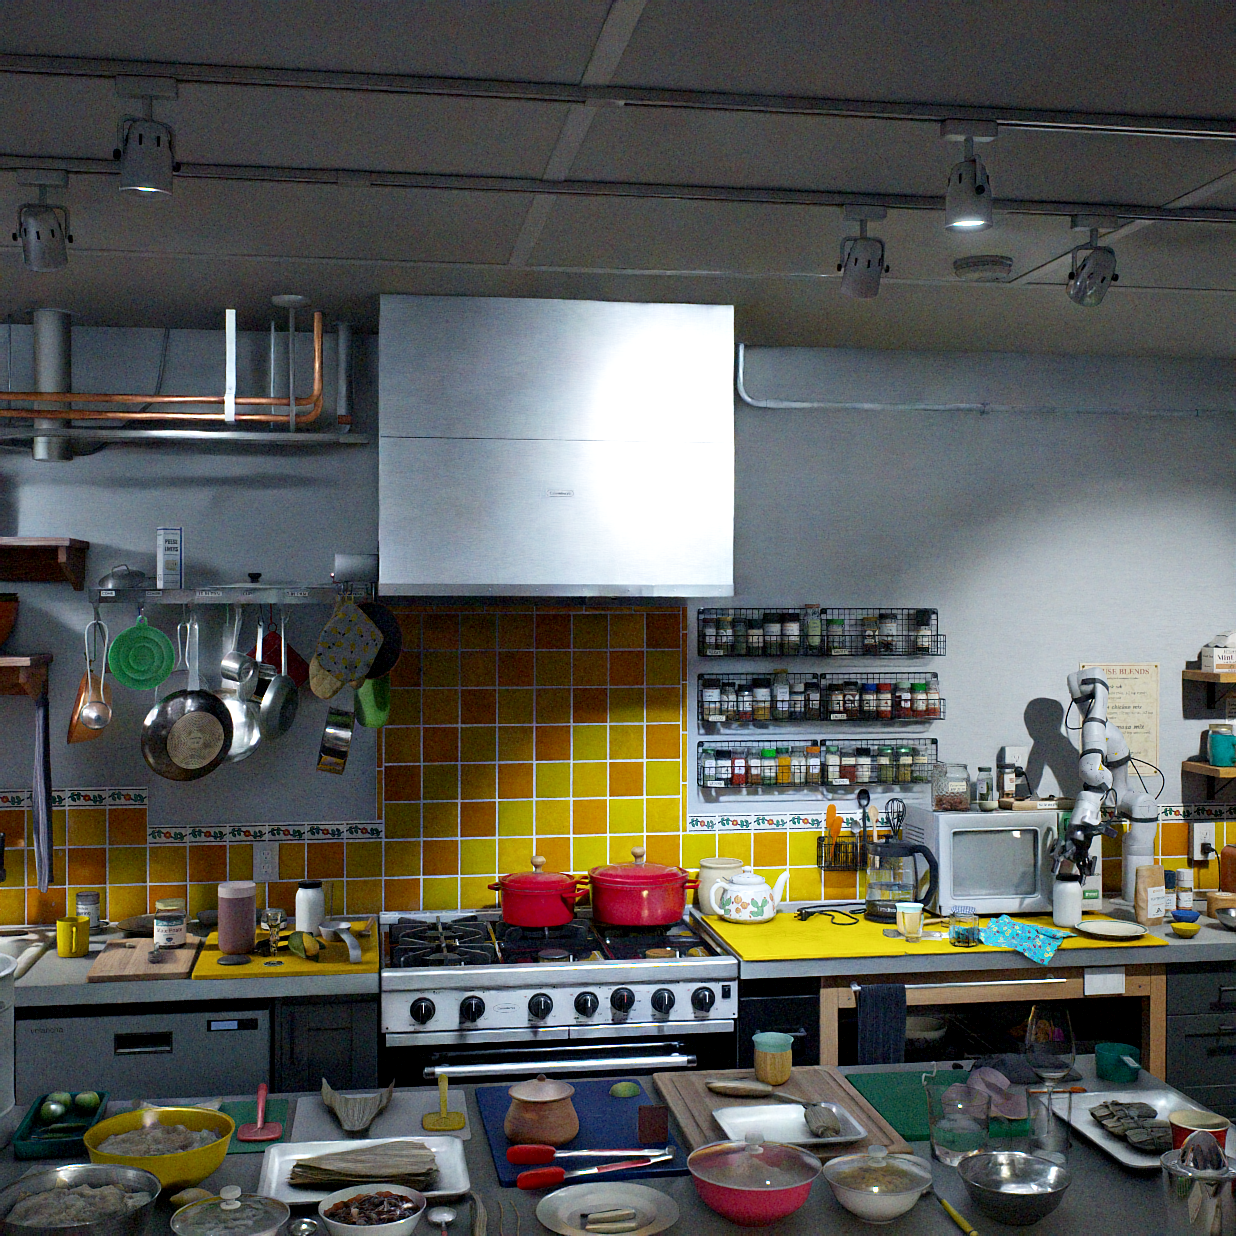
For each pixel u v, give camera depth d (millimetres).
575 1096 2743
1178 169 2730
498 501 3889
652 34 2081
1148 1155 2485
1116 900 4654
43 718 4084
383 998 3788
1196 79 2258
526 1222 2219
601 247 3342
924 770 4642
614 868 4316
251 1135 2542
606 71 2214
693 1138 2509
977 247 3337
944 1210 2265
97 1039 3695
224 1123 2406
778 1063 2768
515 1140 2477
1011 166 2713
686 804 4596
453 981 3803
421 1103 2729
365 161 2688
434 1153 2489
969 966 4015
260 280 3695
